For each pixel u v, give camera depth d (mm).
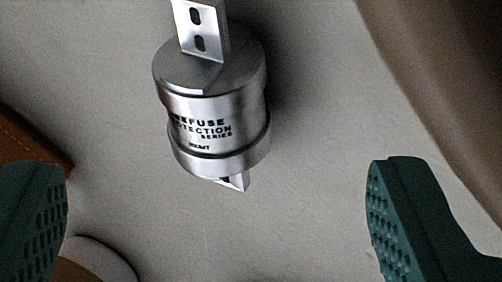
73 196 306
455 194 184
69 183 298
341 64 172
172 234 283
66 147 276
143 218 286
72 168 284
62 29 221
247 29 176
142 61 212
